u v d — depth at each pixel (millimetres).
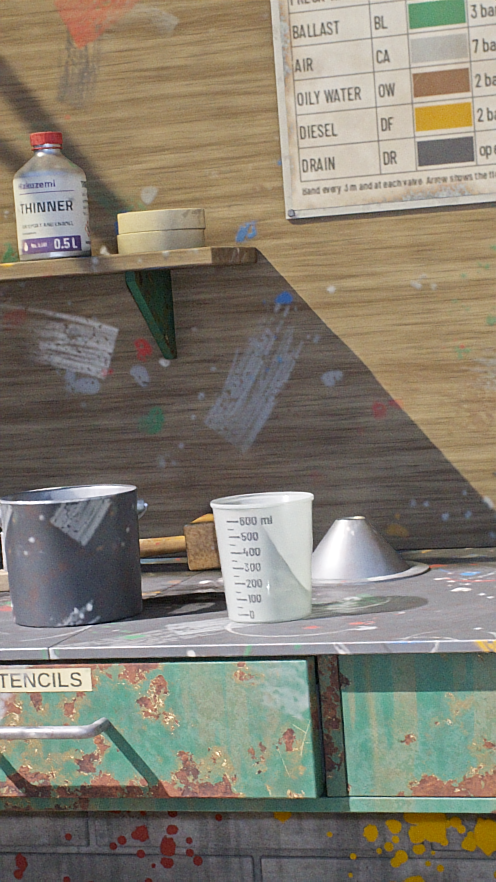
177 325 2454
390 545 2231
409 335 2370
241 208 2415
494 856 2453
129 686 1878
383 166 2355
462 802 1812
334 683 1836
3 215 2507
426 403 2372
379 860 2492
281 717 1837
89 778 1899
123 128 2449
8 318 2519
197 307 2444
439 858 2473
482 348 2346
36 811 2623
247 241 2417
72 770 1903
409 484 2388
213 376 2447
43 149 2348
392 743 1826
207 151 2421
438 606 1967
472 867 2457
